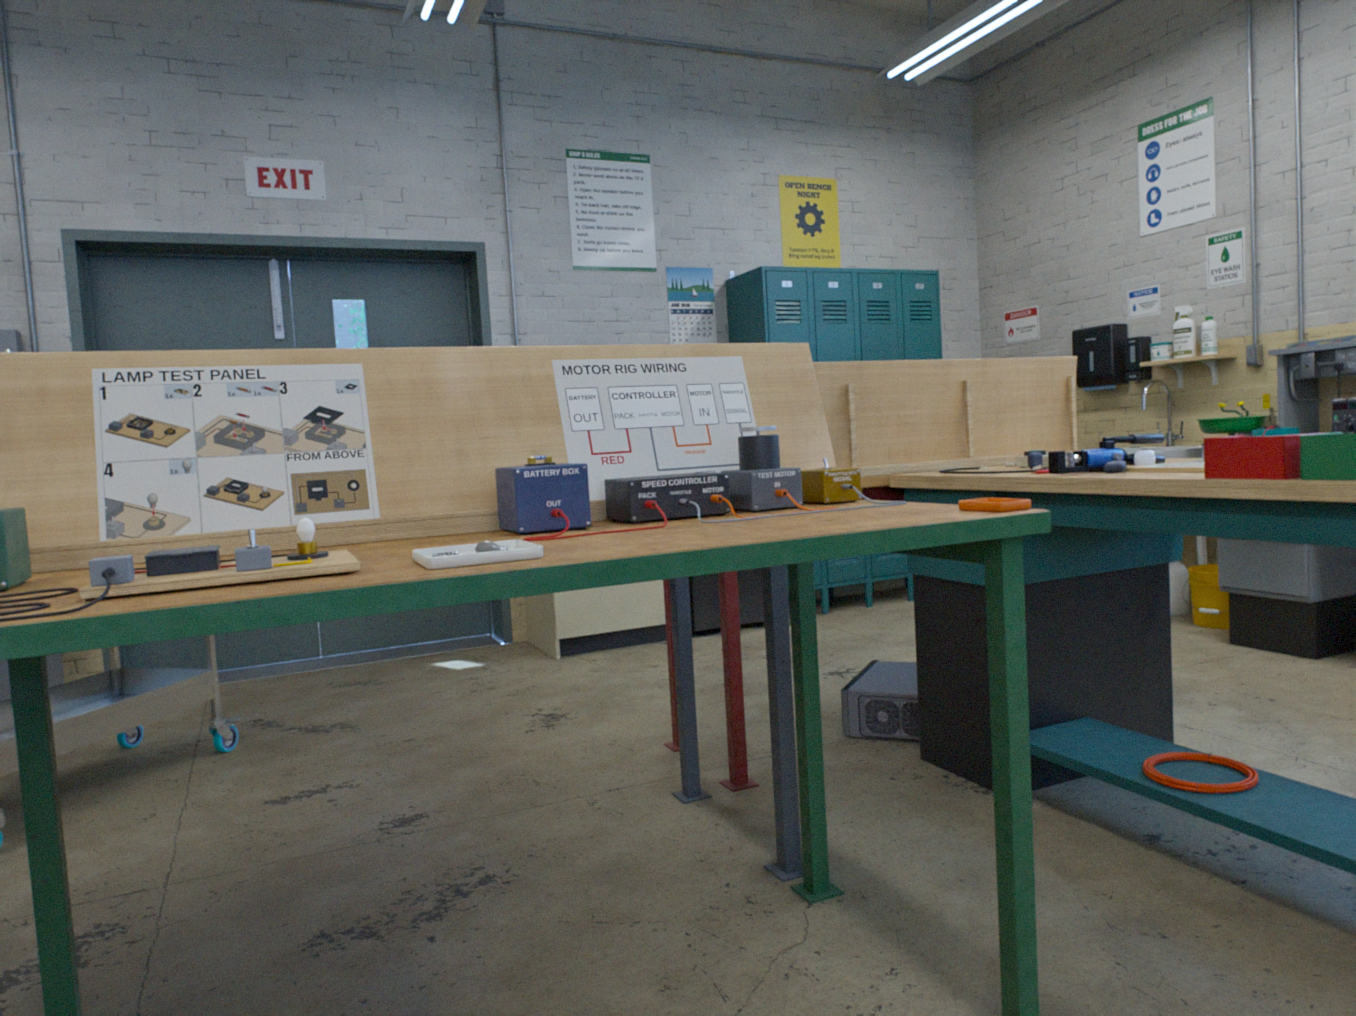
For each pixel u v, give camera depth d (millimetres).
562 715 3711
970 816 2529
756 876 2256
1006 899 1559
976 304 6410
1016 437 3248
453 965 1941
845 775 2884
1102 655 2770
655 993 1800
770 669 2238
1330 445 1745
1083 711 2746
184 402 1583
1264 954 1811
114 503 1502
